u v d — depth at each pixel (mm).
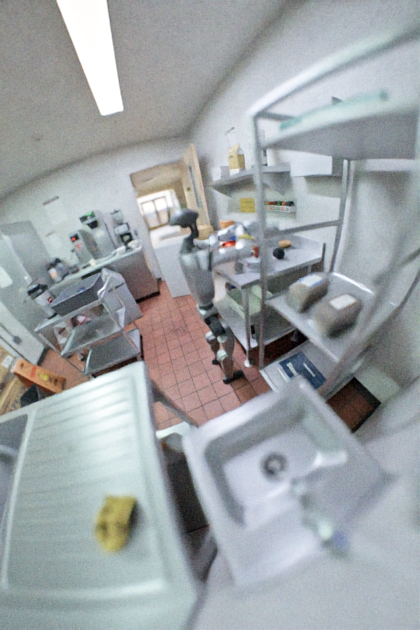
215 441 392
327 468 284
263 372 1243
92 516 209
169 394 1376
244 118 924
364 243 697
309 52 300
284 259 1030
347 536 101
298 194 947
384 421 517
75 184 1711
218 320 952
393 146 233
